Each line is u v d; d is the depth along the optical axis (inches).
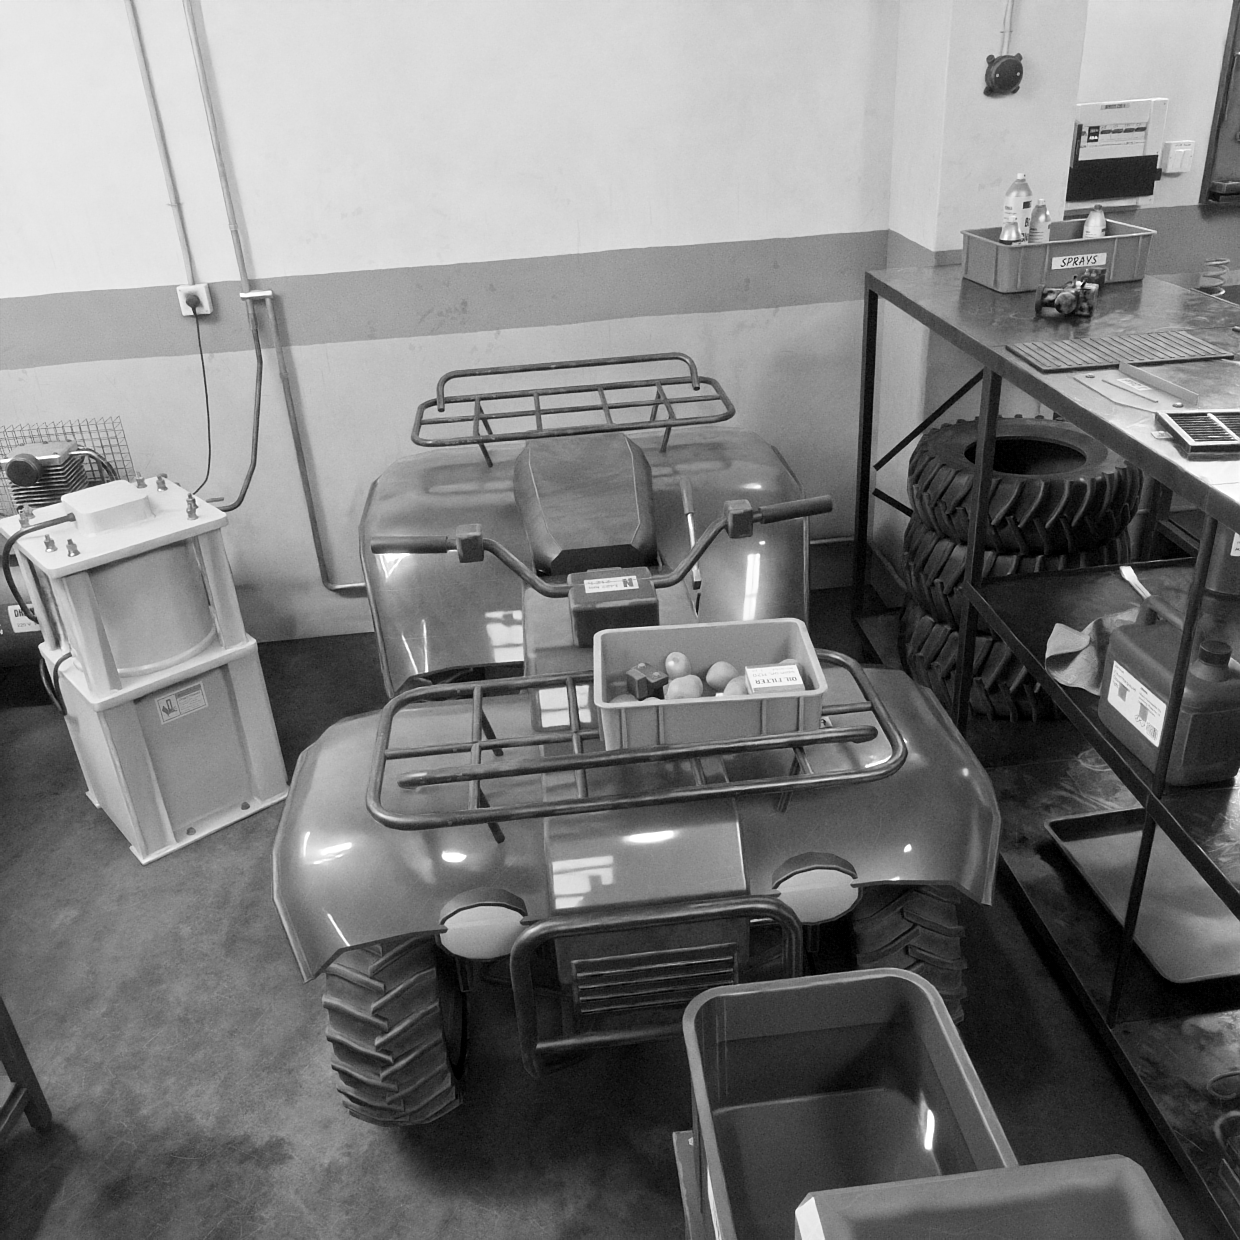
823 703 76.94
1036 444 124.35
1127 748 77.41
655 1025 66.69
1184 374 81.48
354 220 133.07
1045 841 100.88
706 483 114.15
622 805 62.24
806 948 86.94
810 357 145.86
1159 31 131.78
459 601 109.79
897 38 129.52
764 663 72.60
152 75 124.25
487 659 109.78
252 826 119.63
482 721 72.41
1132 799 105.44
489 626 109.89
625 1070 88.56
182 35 122.76
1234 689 70.22
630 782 70.03
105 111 125.43
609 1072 88.48
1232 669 71.63
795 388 147.58
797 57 129.46
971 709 118.80
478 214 134.05
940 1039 51.94
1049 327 95.70
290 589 154.01
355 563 153.14
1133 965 87.30
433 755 68.27
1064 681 85.10
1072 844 100.12
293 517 149.30
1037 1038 88.93
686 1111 84.86
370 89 126.88
